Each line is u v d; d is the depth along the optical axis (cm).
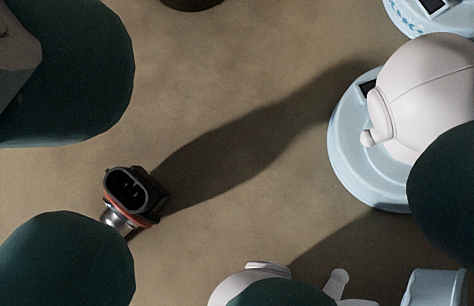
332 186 42.9
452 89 32.5
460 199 11.5
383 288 41.5
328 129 43.3
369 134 37.5
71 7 10.3
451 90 32.4
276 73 44.5
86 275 12.1
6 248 12.3
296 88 44.3
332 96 44.1
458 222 11.6
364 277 41.6
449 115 32.5
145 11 45.7
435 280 35.7
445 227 11.8
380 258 41.9
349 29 45.0
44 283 11.8
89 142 43.9
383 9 45.2
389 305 41.3
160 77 44.7
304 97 44.1
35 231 12.3
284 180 43.0
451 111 32.5
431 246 41.9
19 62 8.9
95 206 43.1
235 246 42.3
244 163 43.3
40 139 10.4
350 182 42.0
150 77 44.7
